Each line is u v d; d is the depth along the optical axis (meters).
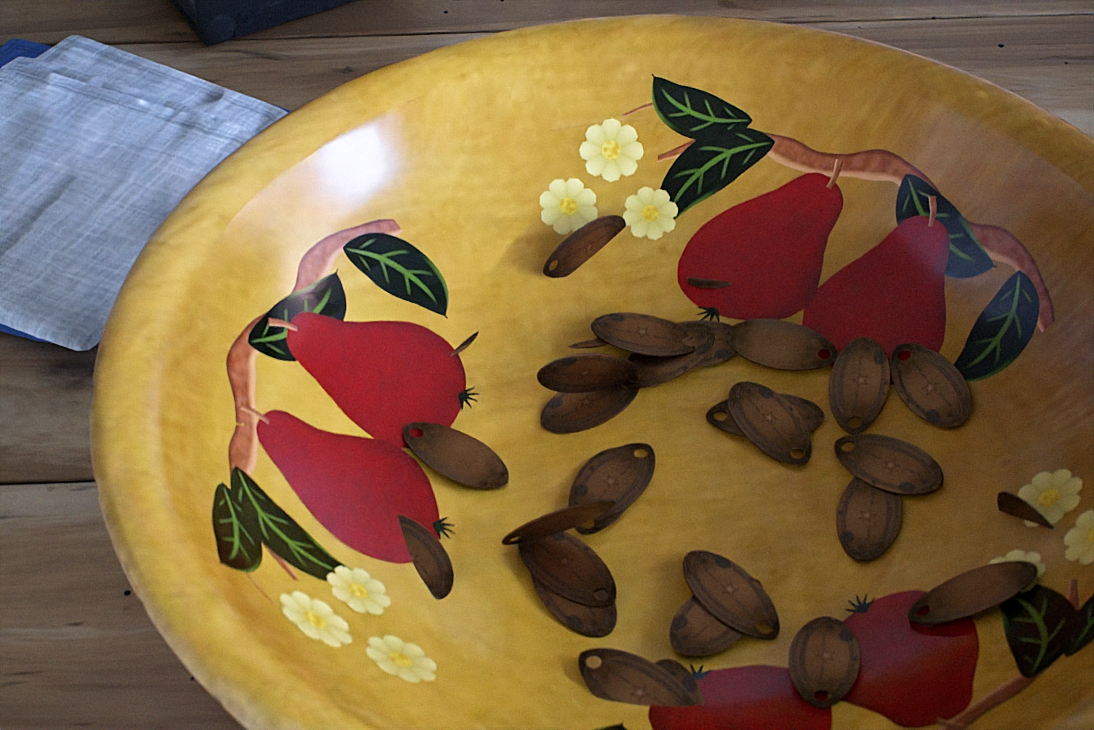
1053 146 0.503
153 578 0.391
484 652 0.442
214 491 0.436
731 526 0.483
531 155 0.552
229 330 0.479
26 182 0.649
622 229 0.554
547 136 0.554
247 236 0.495
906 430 0.500
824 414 0.512
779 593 0.464
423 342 0.523
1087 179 0.493
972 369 0.502
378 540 0.466
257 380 0.480
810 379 0.521
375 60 0.718
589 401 0.518
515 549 0.478
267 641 0.388
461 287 0.536
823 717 0.418
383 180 0.532
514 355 0.530
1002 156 0.513
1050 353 0.487
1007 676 0.405
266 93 0.702
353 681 0.400
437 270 0.535
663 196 0.556
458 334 0.529
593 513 0.465
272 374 0.485
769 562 0.473
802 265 0.542
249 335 0.485
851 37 0.547
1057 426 0.472
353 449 0.488
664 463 0.501
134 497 0.409
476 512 0.487
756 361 0.524
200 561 0.401
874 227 0.536
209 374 0.465
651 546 0.478
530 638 0.450
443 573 0.462
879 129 0.538
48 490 0.545
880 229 0.535
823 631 0.446
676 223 0.554
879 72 0.537
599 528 0.481
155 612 0.385
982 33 0.721
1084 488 0.451
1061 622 0.414
